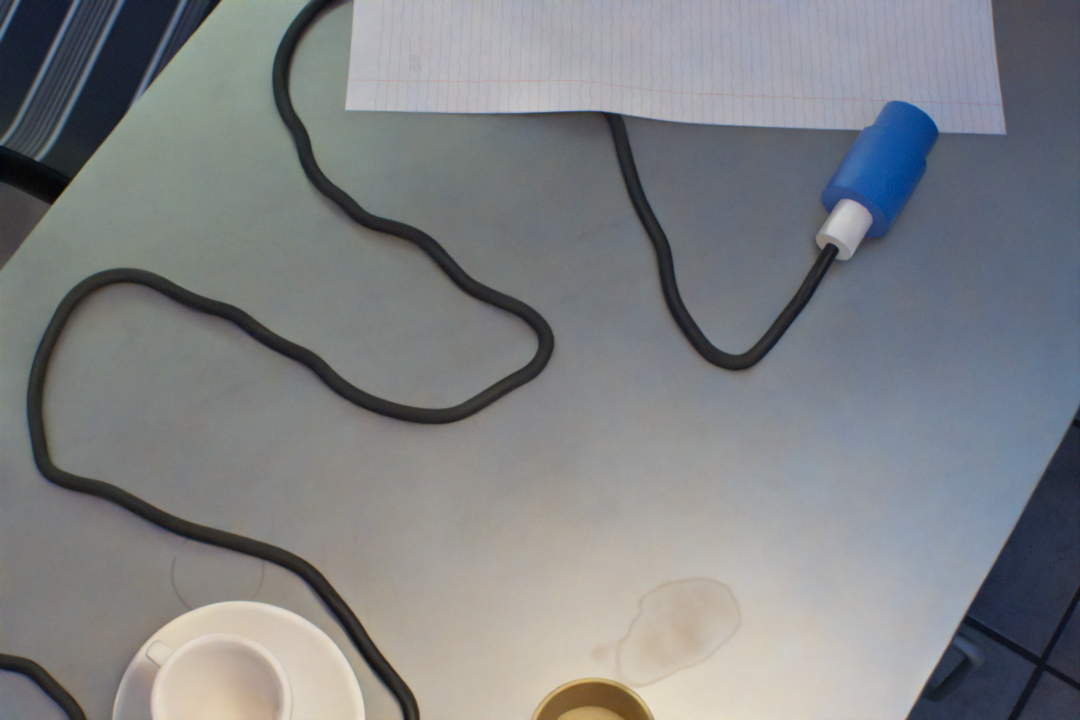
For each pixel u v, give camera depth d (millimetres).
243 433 1143
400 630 1096
